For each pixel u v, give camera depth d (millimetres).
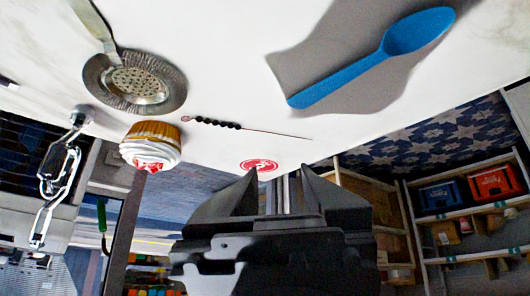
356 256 98
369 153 1969
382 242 2041
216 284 104
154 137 291
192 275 104
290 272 101
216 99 270
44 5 168
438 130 1659
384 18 182
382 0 169
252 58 220
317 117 298
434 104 272
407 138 1759
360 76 237
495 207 1776
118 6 174
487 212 1885
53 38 196
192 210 3608
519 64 213
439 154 1974
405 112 286
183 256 108
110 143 1439
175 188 2760
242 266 101
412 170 2261
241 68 231
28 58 214
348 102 272
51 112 291
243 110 287
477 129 1637
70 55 214
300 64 226
